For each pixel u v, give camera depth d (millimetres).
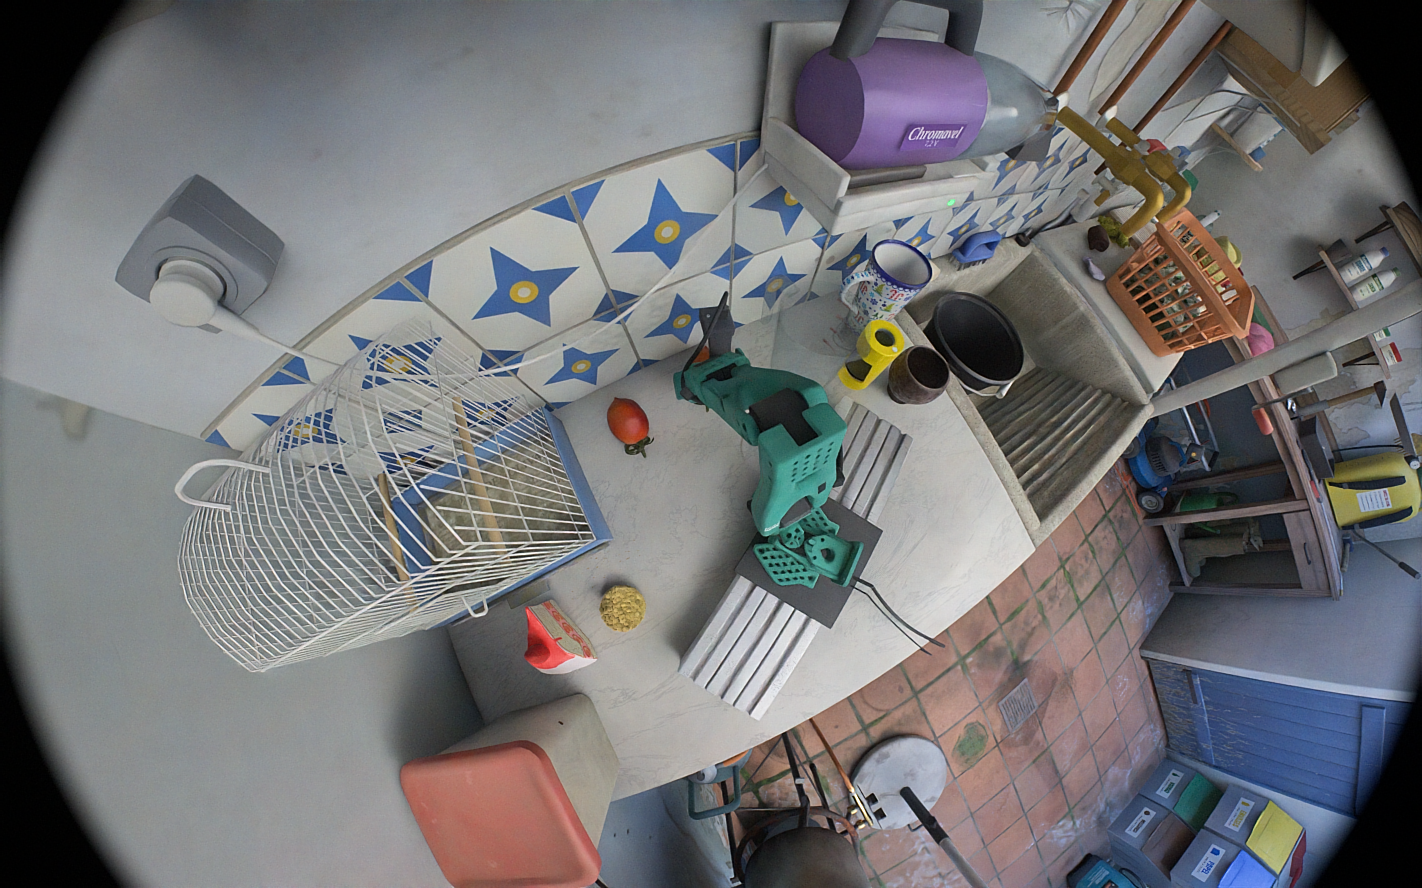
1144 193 213
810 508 283
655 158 223
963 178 217
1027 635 1106
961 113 158
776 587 378
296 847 93
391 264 189
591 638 401
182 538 115
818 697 378
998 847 813
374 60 84
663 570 428
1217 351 843
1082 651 1062
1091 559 1185
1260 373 267
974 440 476
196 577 128
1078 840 756
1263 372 261
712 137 228
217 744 88
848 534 394
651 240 296
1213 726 599
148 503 103
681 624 408
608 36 132
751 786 980
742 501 453
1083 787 851
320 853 105
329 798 143
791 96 197
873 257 386
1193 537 1016
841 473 248
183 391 127
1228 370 329
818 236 395
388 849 155
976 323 620
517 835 195
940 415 488
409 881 147
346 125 101
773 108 203
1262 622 552
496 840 192
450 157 153
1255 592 640
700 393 283
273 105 68
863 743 1020
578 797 239
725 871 627
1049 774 901
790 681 385
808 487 221
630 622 390
